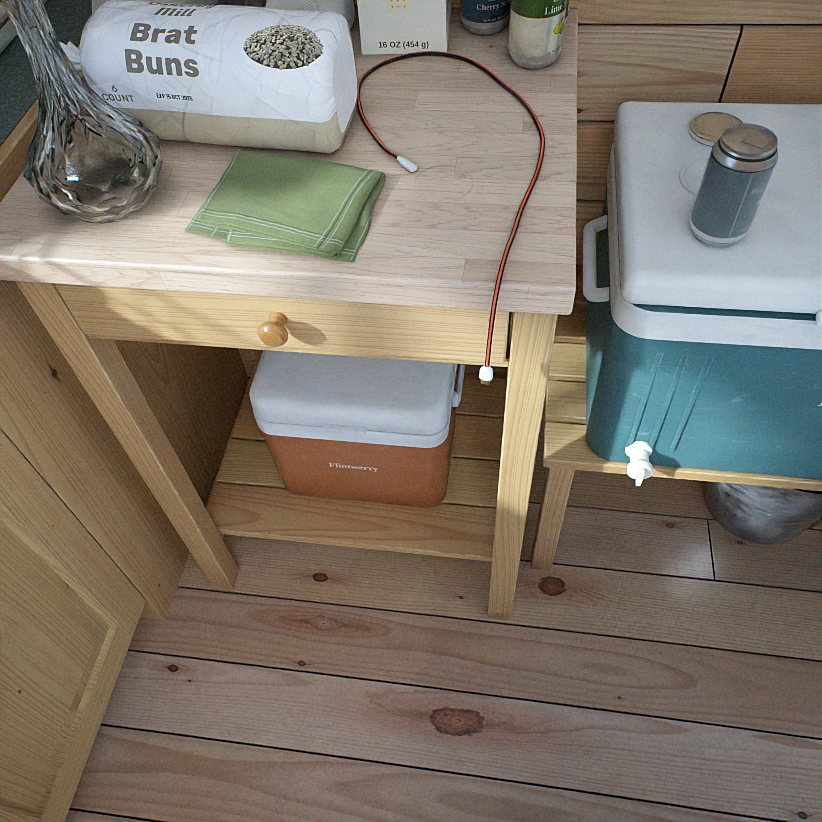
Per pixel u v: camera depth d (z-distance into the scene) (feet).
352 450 4.149
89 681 3.960
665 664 4.453
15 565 3.240
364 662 4.558
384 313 2.568
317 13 2.525
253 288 2.436
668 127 3.238
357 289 2.373
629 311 2.879
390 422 3.878
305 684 4.499
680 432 3.406
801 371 2.984
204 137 2.742
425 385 3.914
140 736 4.375
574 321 4.294
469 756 4.208
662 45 3.468
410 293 2.354
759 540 4.838
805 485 3.602
